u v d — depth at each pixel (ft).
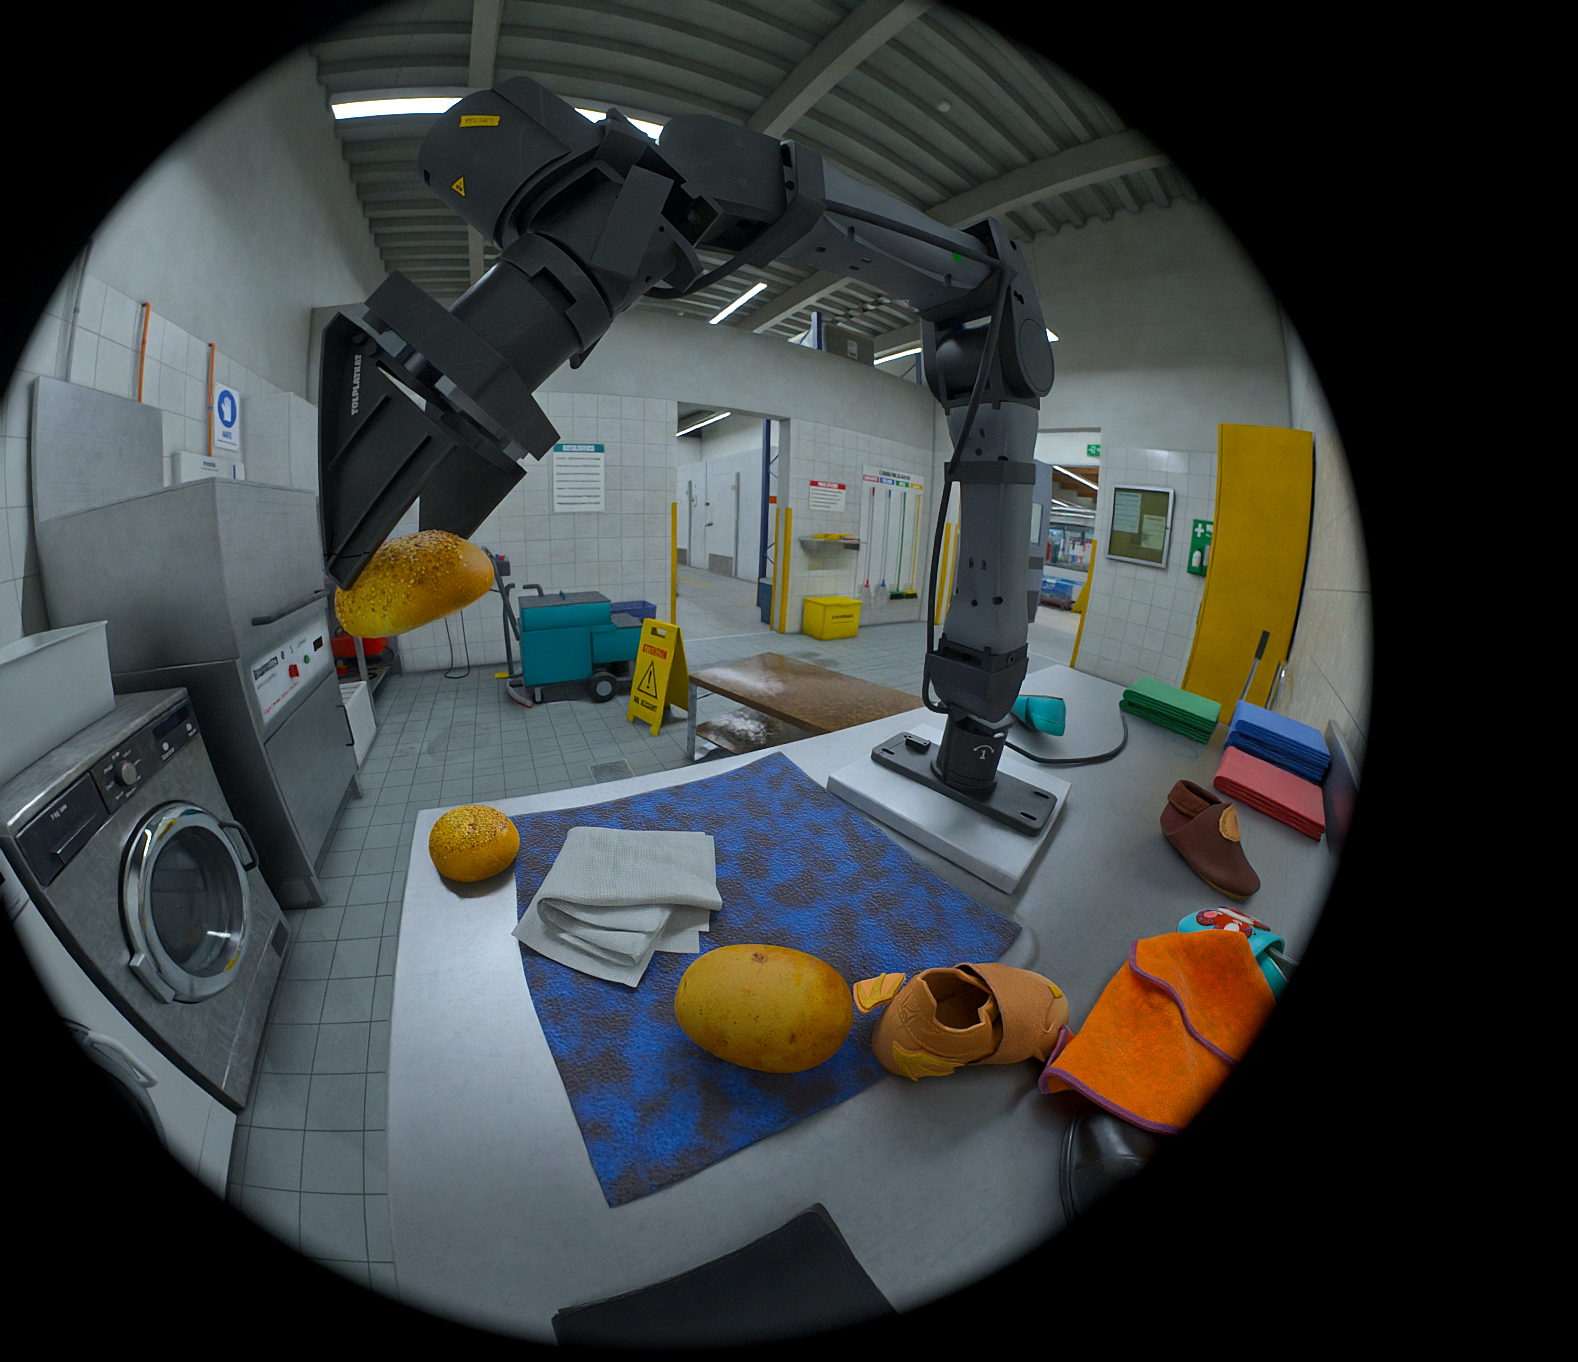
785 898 0.923
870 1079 0.492
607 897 0.849
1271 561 2.682
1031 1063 0.435
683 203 0.477
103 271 1.503
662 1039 0.602
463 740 7.497
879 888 0.923
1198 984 0.376
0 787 0.760
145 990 1.161
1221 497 3.242
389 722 8.006
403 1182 0.305
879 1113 0.434
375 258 10.956
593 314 0.519
